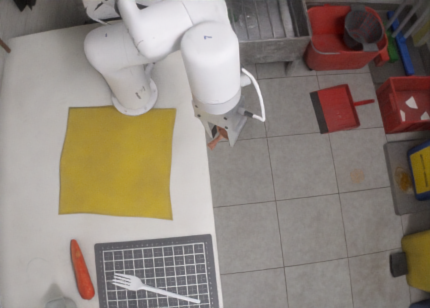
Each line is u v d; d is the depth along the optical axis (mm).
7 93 1027
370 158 1924
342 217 1854
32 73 1041
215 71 467
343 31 1999
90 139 994
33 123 1005
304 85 2016
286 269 1793
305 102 1993
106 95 1025
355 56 1787
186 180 971
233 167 1909
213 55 451
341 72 2038
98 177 971
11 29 1107
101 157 983
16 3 1050
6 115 1011
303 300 1758
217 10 481
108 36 716
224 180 1893
